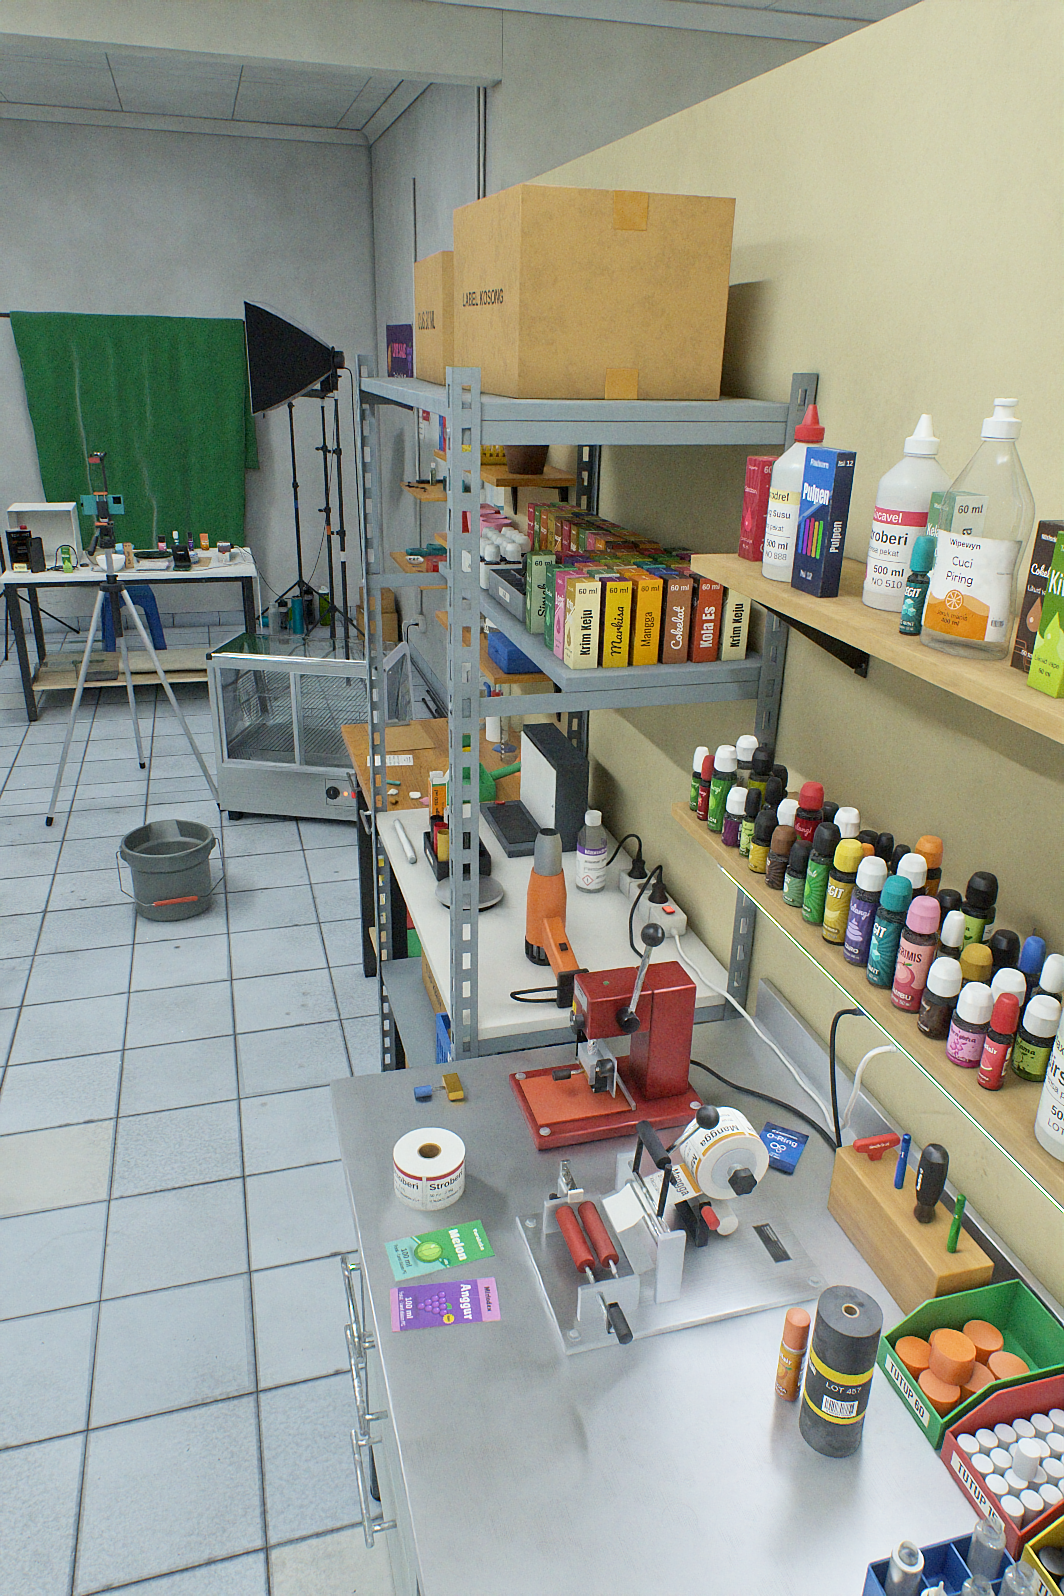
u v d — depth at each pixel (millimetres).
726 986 1844
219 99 5902
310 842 4357
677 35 4101
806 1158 1472
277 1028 3181
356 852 4281
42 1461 1954
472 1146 1478
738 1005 1760
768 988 1730
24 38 3622
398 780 2779
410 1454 1070
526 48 3981
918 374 1266
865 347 1361
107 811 4593
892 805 1388
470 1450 1075
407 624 6989
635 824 2281
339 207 6824
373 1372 1656
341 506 5649
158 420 6692
